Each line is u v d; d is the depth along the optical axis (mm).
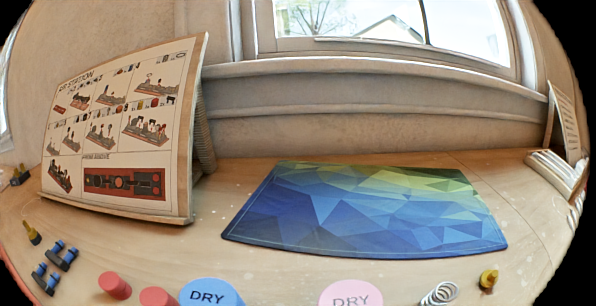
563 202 114
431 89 353
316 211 261
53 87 391
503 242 137
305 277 167
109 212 235
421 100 370
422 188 282
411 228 208
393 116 402
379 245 192
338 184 318
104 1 283
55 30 293
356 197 282
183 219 226
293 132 431
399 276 150
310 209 266
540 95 266
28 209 216
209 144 373
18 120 453
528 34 210
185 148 254
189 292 99
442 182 288
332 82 367
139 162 256
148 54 289
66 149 278
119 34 337
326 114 410
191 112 263
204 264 184
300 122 421
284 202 284
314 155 451
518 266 92
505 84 287
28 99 406
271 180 344
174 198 244
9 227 128
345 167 370
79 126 282
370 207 257
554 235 79
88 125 279
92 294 111
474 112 365
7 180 379
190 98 265
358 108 389
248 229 235
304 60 323
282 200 289
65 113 294
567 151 177
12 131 487
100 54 358
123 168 258
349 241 205
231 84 378
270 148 449
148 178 252
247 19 394
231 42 354
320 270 174
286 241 214
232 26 340
